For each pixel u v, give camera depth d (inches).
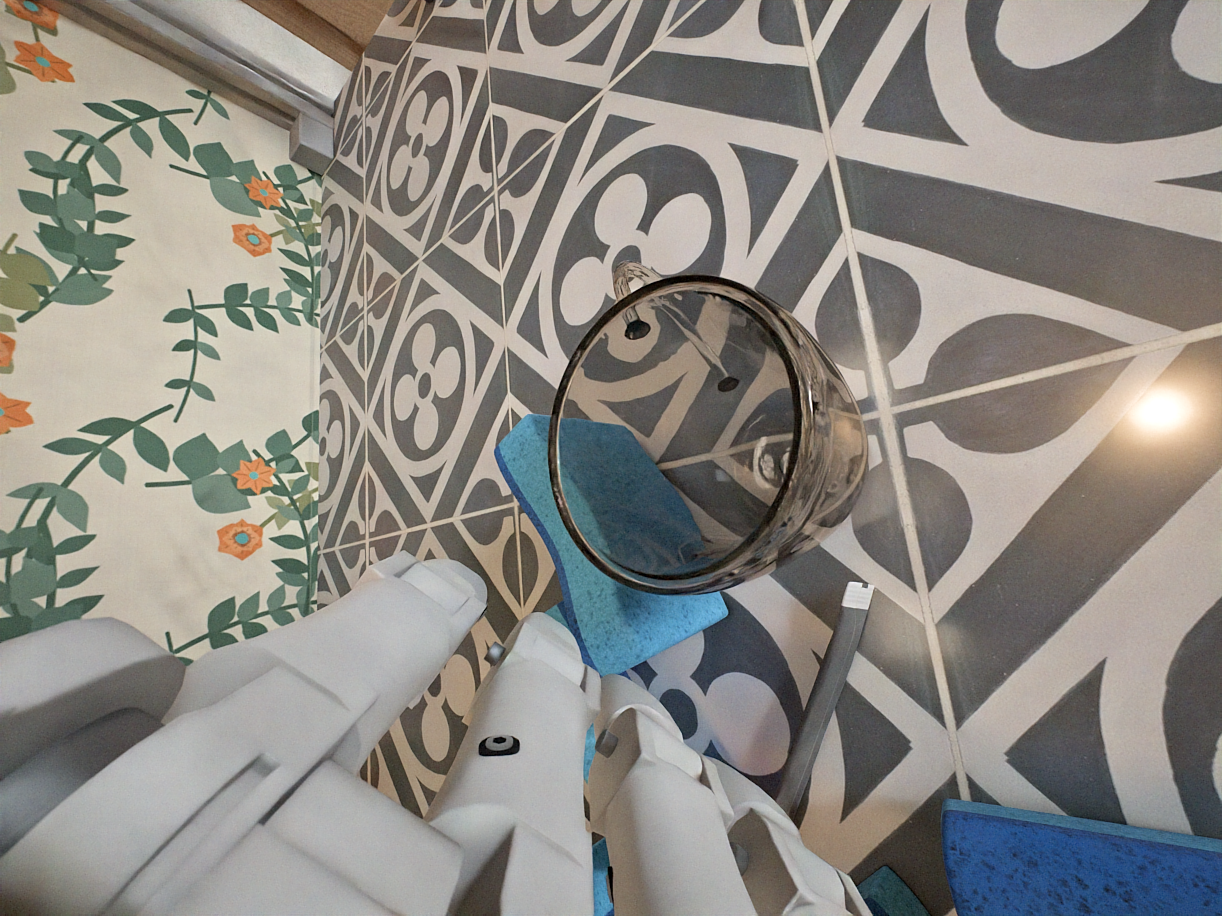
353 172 21.35
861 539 7.18
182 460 18.01
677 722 8.94
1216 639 4.98
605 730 2.80
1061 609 5.74
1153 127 5.55
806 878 2.41
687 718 8.81
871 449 7.19
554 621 3.72
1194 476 5.16
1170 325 5.35
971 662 6.25
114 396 16.99
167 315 18.51
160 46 19.54
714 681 8.52
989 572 6.20
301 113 22.36
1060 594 5.76
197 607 17.53
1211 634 5.01
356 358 19.61
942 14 7.02
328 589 19.68
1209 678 4.99
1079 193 5.92
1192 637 5.09
